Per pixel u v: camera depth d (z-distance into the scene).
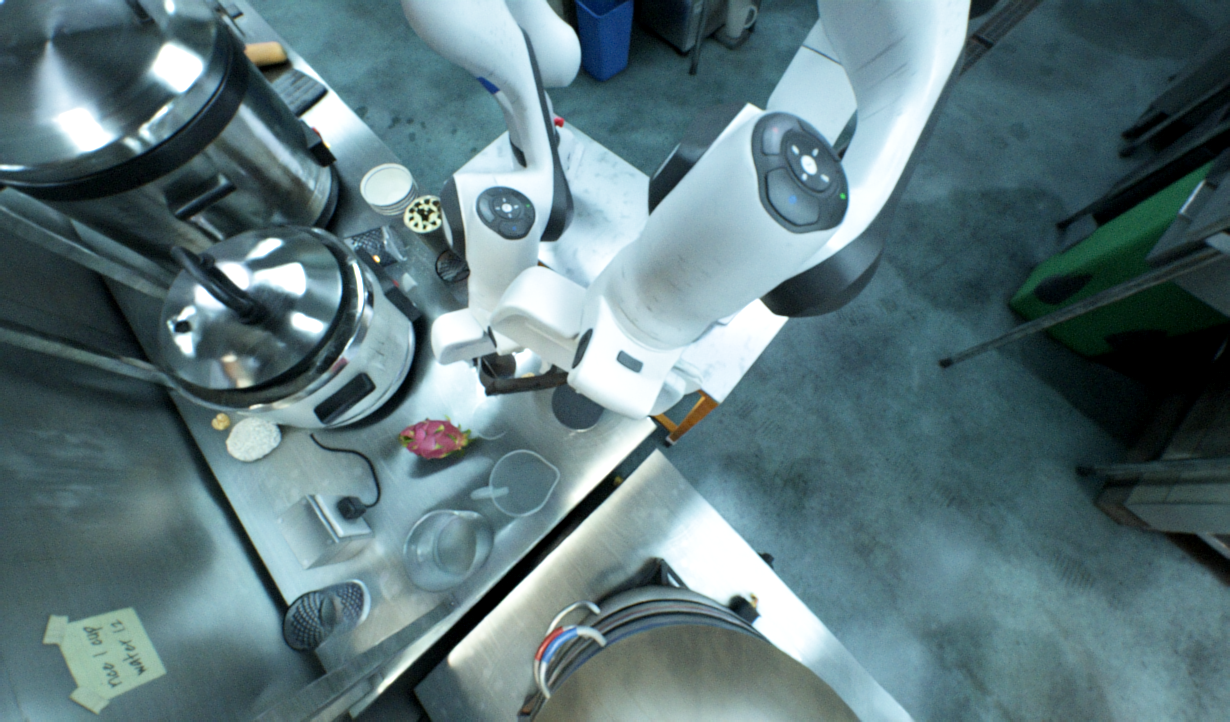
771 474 1.554
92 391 0.726
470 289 0.547
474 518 0.708
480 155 1.146
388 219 1.002
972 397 1.638
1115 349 1.577
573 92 2.232
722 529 0.923
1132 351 1.690
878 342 1.723
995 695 1.317
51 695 0.420
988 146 2.059
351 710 0.677
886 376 1.673
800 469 1.558
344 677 0.435
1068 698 1.311
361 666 0.465
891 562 1.448
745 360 0.933
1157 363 1.671
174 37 0.656
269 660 0.640
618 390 0.289
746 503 1.521
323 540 0.652
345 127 1.105
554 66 0.765
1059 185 1.972
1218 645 1.351
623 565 0.903
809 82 0.535
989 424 1.602
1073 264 1.539
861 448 1.580
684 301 0.251
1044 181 1.982
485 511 0.776
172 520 0.674
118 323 0.911
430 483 0.794
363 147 1.080
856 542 1.471
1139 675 1.327
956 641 1.367
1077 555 1.445
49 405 0.641
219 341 0.582
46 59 0.632
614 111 2.181
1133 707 1.300
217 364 0.585
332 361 0.634
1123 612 1.386
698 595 0.752
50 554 0.504
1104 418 1.602
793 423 1.616
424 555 0.709
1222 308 1.006
